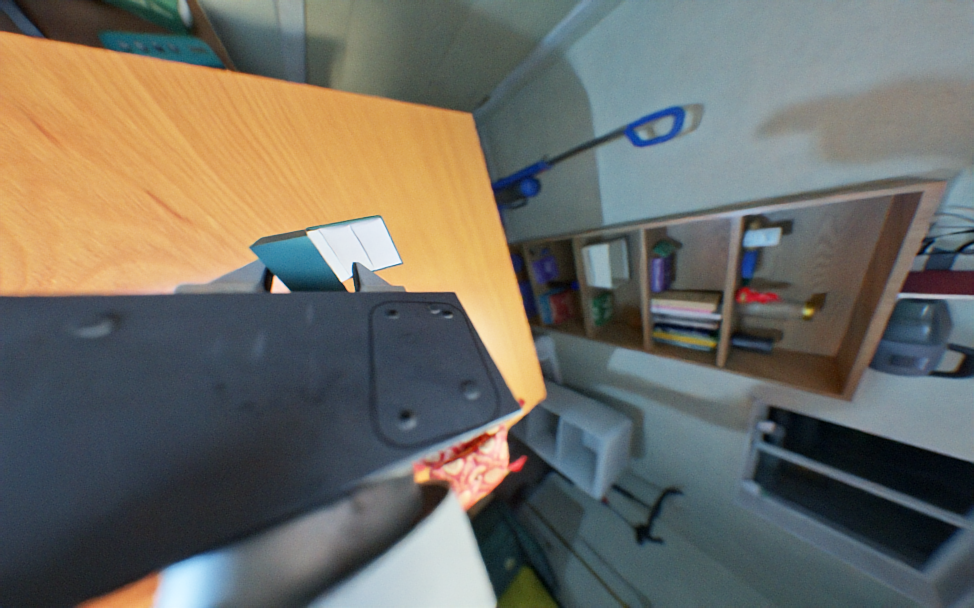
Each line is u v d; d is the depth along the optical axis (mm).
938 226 554
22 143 259
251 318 71
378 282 129
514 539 1657
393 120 480
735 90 727
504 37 851
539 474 2529
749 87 706
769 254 825
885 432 833
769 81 677
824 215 705
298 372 65
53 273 280
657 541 1373
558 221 1404
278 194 390
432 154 539
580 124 1080
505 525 1698
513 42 882
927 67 526
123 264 308
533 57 973
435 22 743
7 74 249
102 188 292
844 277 731
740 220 671
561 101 1093
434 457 474
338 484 51
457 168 581
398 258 186
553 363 2054
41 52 259
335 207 440
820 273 762
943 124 541
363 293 97
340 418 60
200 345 60
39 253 273
